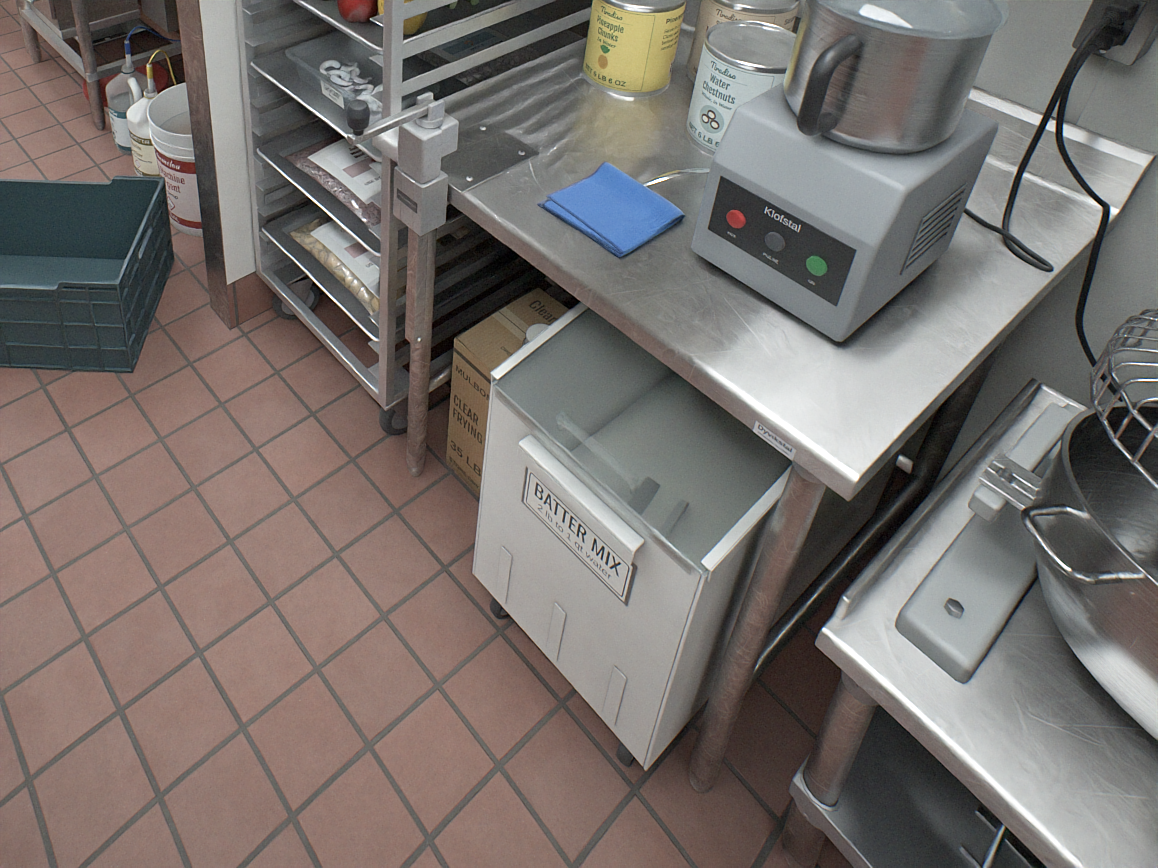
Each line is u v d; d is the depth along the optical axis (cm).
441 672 165.6
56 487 196.9
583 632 145.9
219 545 185.8
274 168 215.2
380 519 190.8
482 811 148.3
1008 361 159.9
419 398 185.5
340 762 153.6
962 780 109.0
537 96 164.3
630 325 119.0
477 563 167.4
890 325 117.5
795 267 114.8
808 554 156.1
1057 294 150.2
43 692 162.6
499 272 209.9
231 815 147.8
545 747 155.7
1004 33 144.0
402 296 199.0
